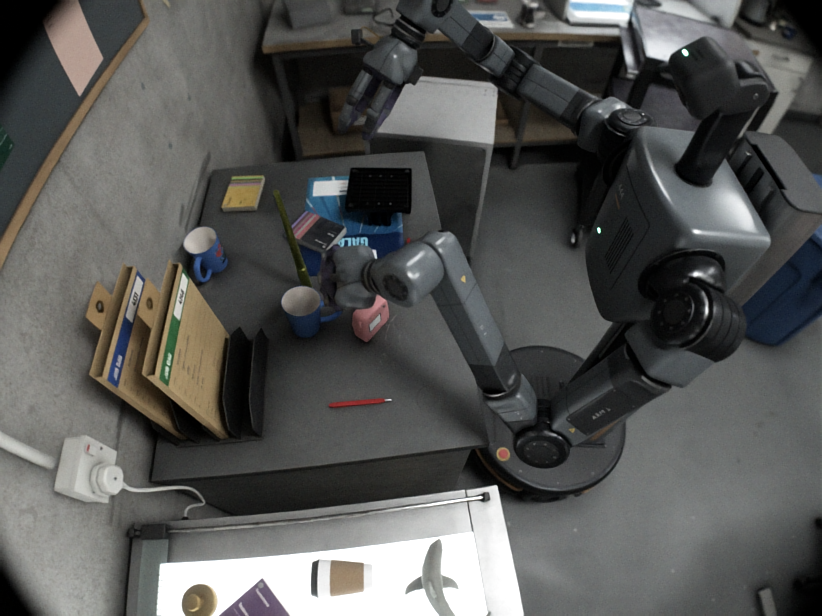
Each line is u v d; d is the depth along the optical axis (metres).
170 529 0.743
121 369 0.677
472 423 0.925
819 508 1.584
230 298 1.100
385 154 1.436
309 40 1.900
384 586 0.718
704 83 0.489
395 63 0.695
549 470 1.451
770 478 1.671
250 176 1.339
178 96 1.180
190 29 1.271
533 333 2.063
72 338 0.682
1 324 0.523
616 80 2.153
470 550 0.753
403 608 0.699
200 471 0.857
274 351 1.016
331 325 1.058
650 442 1.770
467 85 1.716
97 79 0.758
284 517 0.778
